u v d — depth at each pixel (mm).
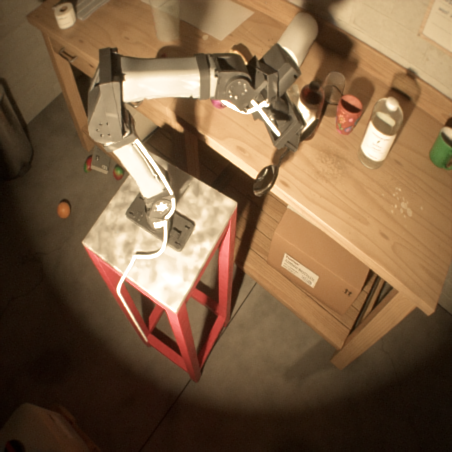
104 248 930
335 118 1169
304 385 1637
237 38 1354
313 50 1329
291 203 1046
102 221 966
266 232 1775
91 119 594
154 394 1620
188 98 1203
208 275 1882
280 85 663
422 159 1101
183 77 603
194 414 1583
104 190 2113
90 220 2024
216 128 1143
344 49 1289
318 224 1018
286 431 1547
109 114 595
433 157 1078
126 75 569
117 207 985
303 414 1578
